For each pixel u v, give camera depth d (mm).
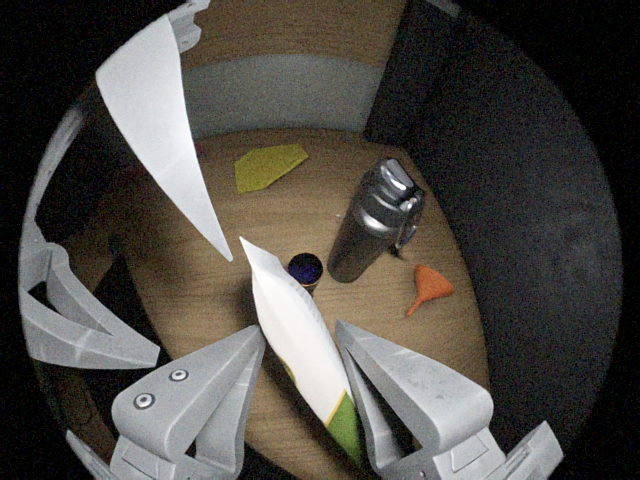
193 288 325
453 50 164
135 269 310
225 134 527
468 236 434
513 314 291
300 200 439
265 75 352
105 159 311
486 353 365
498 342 331
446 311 391
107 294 240
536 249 220
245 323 320
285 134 554
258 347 75
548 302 189
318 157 518
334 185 477
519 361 250
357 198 188
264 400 275
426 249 447
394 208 150
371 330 350
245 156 466
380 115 487
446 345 359
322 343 75
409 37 172
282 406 276
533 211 210
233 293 336
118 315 235
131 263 312
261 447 237
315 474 226
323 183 474
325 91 447
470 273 441
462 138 350
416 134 541
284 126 575
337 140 578
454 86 271
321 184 471
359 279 386
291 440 252
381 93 418
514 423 196
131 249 323
